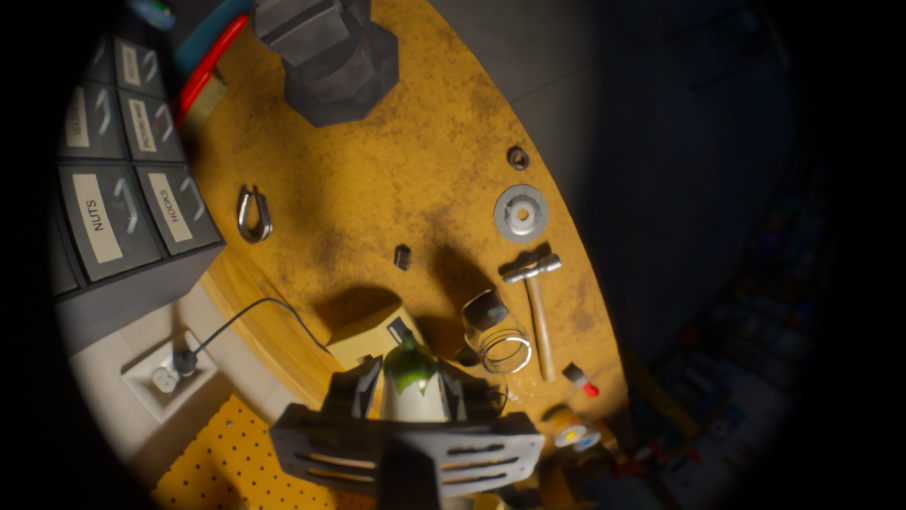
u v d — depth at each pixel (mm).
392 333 332
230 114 297
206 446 128
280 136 316
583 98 1154
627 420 532
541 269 357
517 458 90
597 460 577
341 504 207
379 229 356
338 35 210
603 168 1247
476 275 379
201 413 160
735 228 1432
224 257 315
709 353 1388
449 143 335
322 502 189
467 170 345
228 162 315
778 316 946
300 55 210
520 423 102
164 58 217
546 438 501
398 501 56
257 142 314
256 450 180
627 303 1462
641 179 1272
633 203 1303
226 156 313
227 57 270
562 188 1261
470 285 382
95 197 73
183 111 237
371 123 323
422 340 364
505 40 1069
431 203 352
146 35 186
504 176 349
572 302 401
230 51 268
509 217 360
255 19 127
